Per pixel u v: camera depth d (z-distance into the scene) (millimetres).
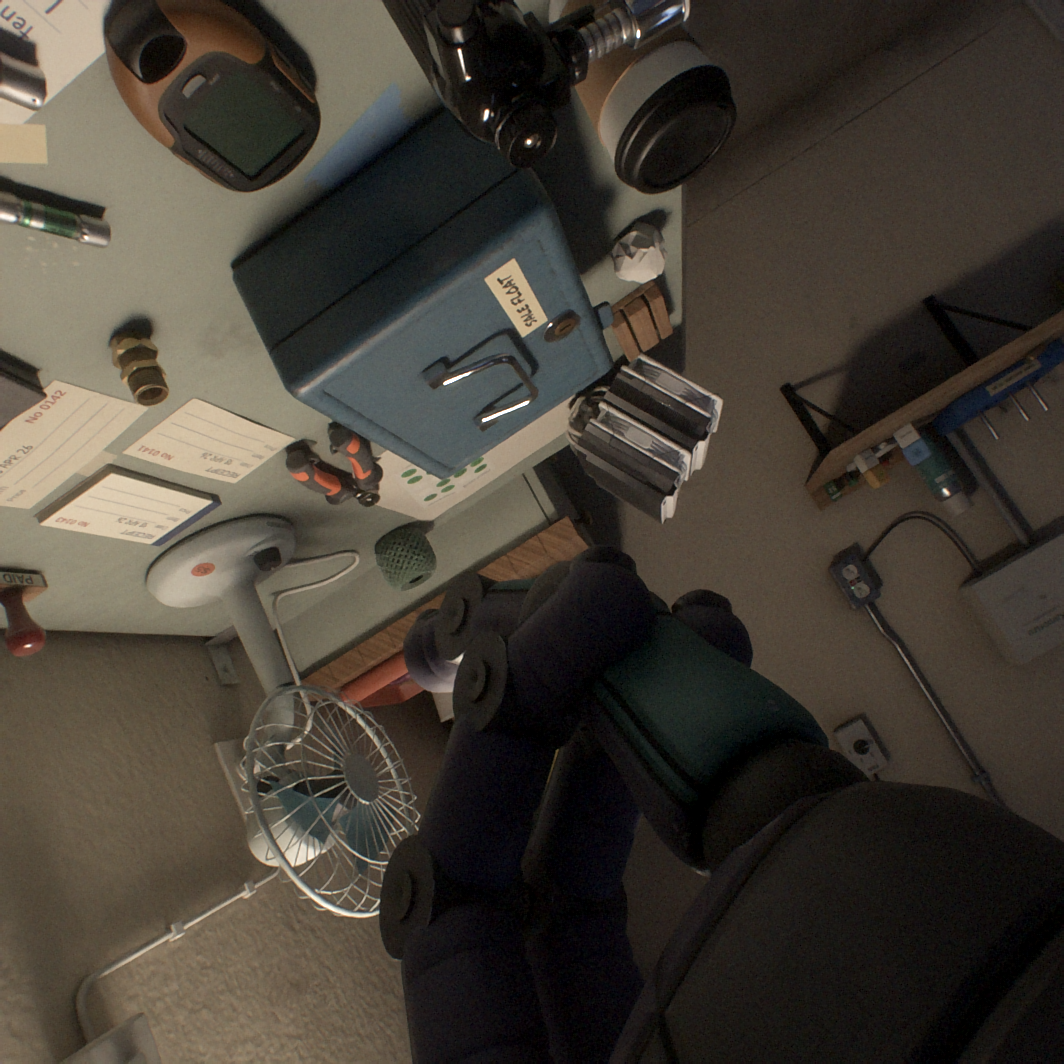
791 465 1907
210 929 739
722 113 364
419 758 1440
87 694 750
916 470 1784
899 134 1960
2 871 578
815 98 2016
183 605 774
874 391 1890
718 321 1991
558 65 258
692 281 2018
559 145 492
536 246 417
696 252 2026
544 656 73
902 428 1598
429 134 412
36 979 559
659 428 829
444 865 75
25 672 694
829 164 1986
